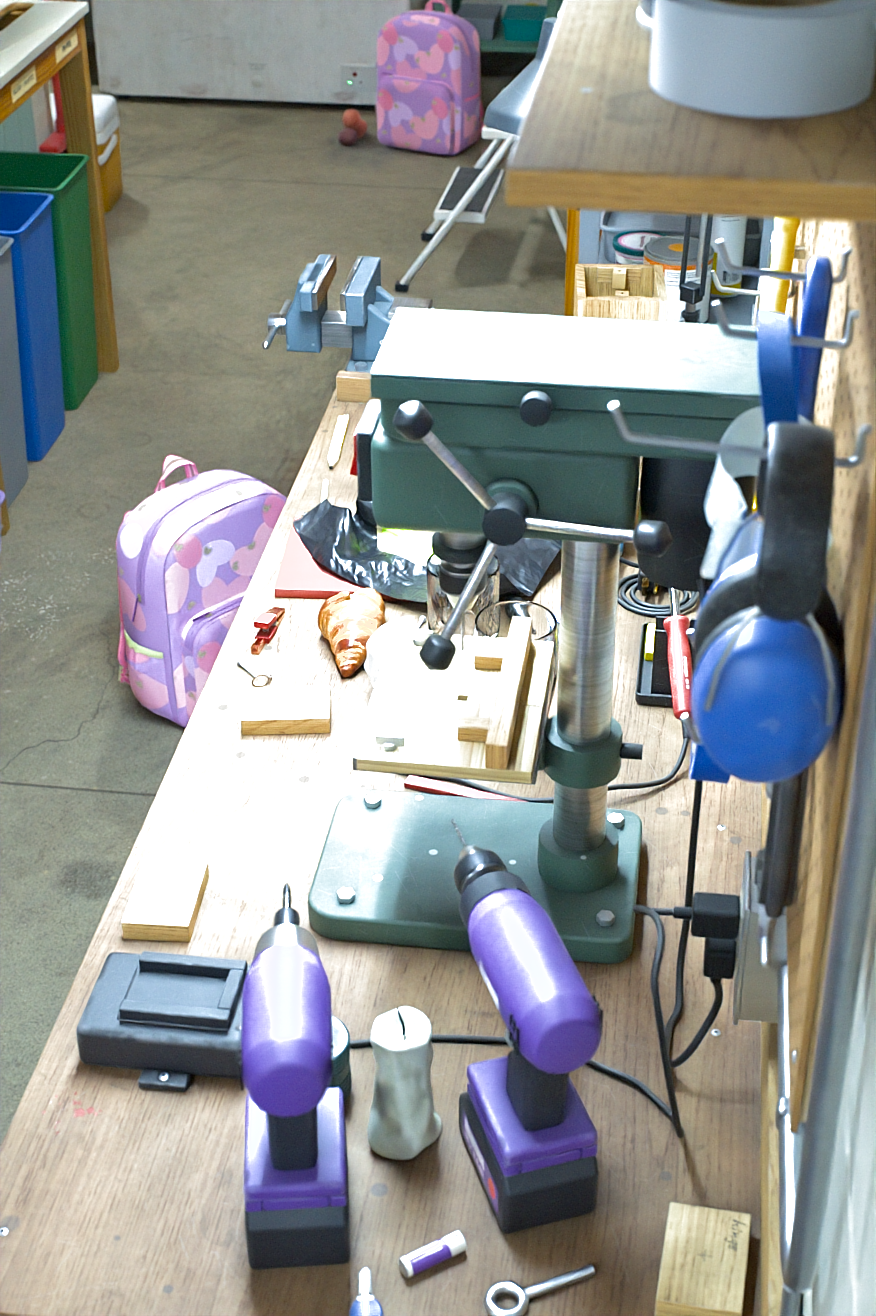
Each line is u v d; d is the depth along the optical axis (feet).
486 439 4.764
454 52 20.107
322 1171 4.463
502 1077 4.717
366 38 21.567
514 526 4.771
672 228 10.590
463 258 18.211
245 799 6.137
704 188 2.910
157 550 11.023
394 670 5.547
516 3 23.585
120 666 11.821
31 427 14.473
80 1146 4.903
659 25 3.202
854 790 3.163
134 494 14.206
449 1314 4.470
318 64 21.794
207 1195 4.768
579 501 4.858
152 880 5.698
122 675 11.845
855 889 3.253
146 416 15.317
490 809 5.940
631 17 3.667
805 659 3.301
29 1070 9.250
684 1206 4.661
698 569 4.946
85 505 14.061
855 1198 3.402
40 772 11.287
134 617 11.223
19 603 12.897
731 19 3.076
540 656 5.611
